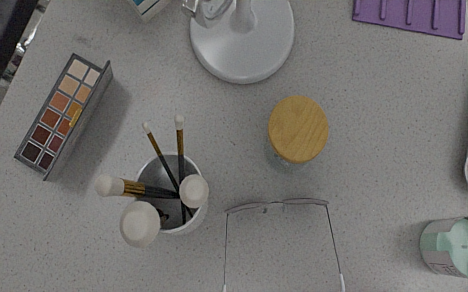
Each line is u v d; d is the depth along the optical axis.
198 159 0.556
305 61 0.585
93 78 0.573
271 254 0.530
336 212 0.541
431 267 0.513
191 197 0.366
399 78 0.579
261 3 0.582
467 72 0.581
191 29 0.580
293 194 0.546
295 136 0.464
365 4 0.599
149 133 0.432
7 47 1.121
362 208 0.542
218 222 0.539
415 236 0.534
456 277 0.524
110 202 0.544
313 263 0.528
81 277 0.525
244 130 0.564
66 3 0.605
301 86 0.577
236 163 0.555
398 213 0.540
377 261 0.528
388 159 0.555
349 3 0.604
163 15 0.601
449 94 0.574
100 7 0.604
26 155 0.550
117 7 0.603
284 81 0.579
